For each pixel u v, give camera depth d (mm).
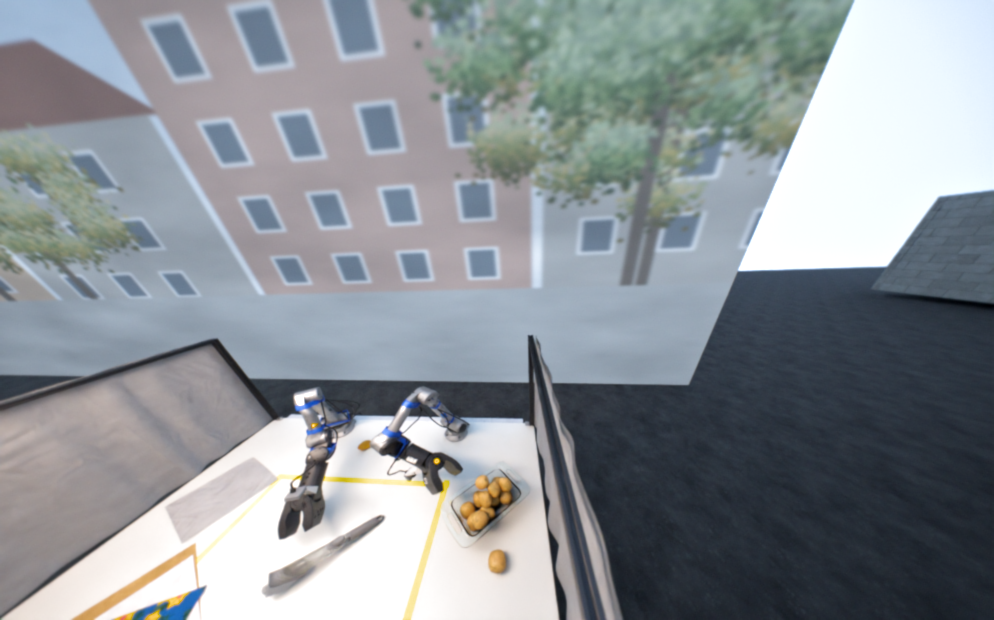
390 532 703
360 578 606
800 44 1137
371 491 826
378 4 1184
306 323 2218
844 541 1035
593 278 1783
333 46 1273
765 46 1149
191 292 2150
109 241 1962
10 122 1583
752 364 2514
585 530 325
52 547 640
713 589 909
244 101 1423
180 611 560
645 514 1170
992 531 1048
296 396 851
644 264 1702
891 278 4855
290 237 1818
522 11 1157
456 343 2190
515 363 2249
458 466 776
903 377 2180
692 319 1881
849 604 859
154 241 1929
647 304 1850
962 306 4105
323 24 1235
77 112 1523
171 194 1731
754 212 1490
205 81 1391
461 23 1193
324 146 1504
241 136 1514
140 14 1273
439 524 718
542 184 1509
